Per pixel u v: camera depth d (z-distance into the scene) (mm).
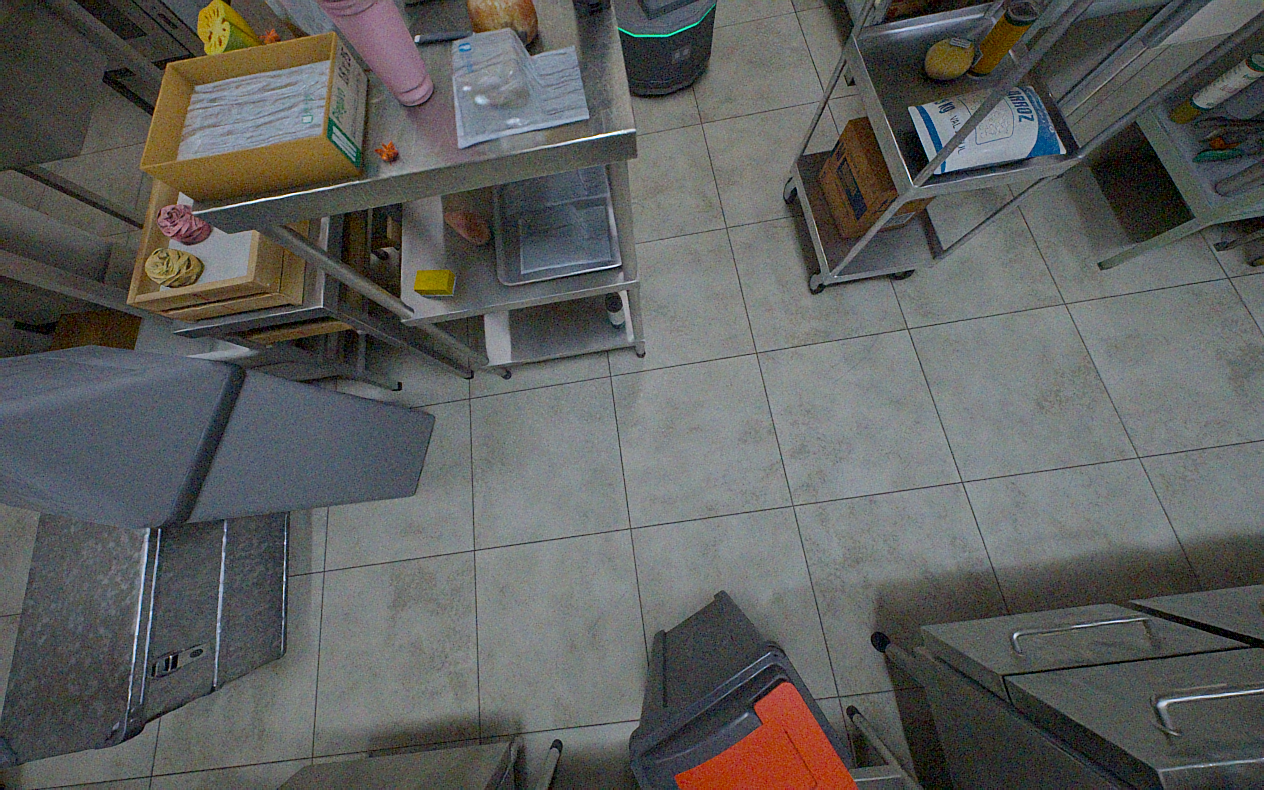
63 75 649
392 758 878
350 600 1135
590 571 1098
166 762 1069
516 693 1038
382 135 425
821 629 1014
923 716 950
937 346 1173
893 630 1000
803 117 1427
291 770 1038
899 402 1142
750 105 1462
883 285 1237
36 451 453
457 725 1031
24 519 1290
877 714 959
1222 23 850
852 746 947
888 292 1230
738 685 622
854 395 1158
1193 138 991
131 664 804
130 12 1361
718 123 1453
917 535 1050
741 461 1138
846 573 1042
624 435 1188
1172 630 632
